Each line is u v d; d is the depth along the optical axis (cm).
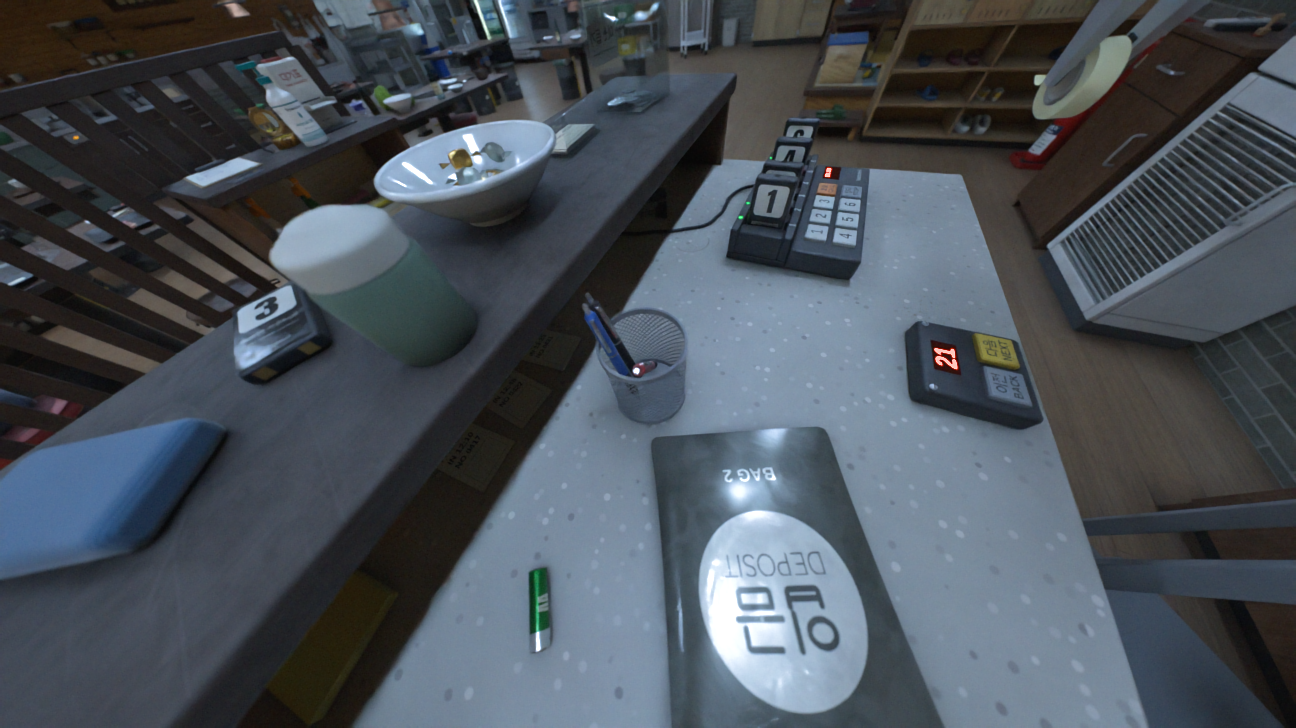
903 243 42.9
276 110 86.0
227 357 21.7
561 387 34.4
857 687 16.6
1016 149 225.5
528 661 20.9
